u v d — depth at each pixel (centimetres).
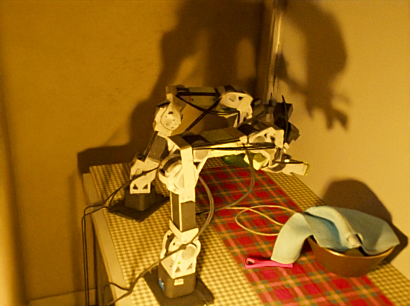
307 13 182.2
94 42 215.7
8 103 214.9
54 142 227.4
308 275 145.3
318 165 184.5
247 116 164.8
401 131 142.5
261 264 146.9
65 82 218.6
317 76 179.6
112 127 232.9
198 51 231.3
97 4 210.2
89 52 216.7
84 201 243.3
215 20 228.1
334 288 140.8
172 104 158.5
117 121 232.5
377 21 147.8
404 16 137.7
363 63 155.2
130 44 220.6
